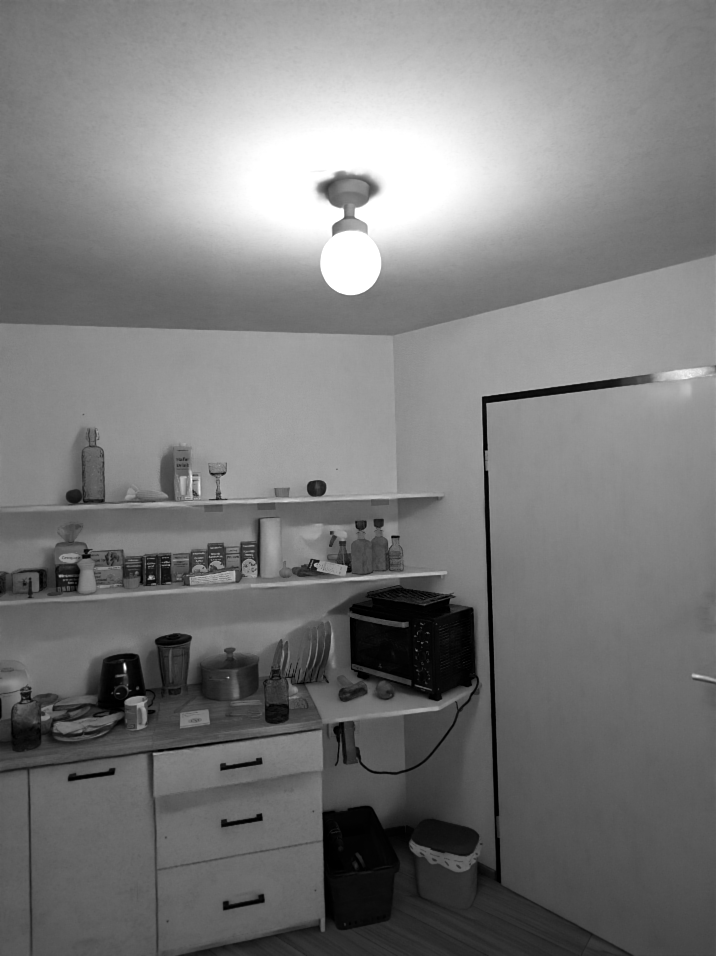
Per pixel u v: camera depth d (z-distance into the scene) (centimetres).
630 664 214.2
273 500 254.8
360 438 289.6
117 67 99.9
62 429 258.6
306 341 284.0
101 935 210.2
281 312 247.8
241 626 275.3
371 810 272.9
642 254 193.1
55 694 250.6
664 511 205.4
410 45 96.5
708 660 196.8
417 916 237.5
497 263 197.2
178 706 243.1
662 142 127.4
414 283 215.2
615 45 98.1
